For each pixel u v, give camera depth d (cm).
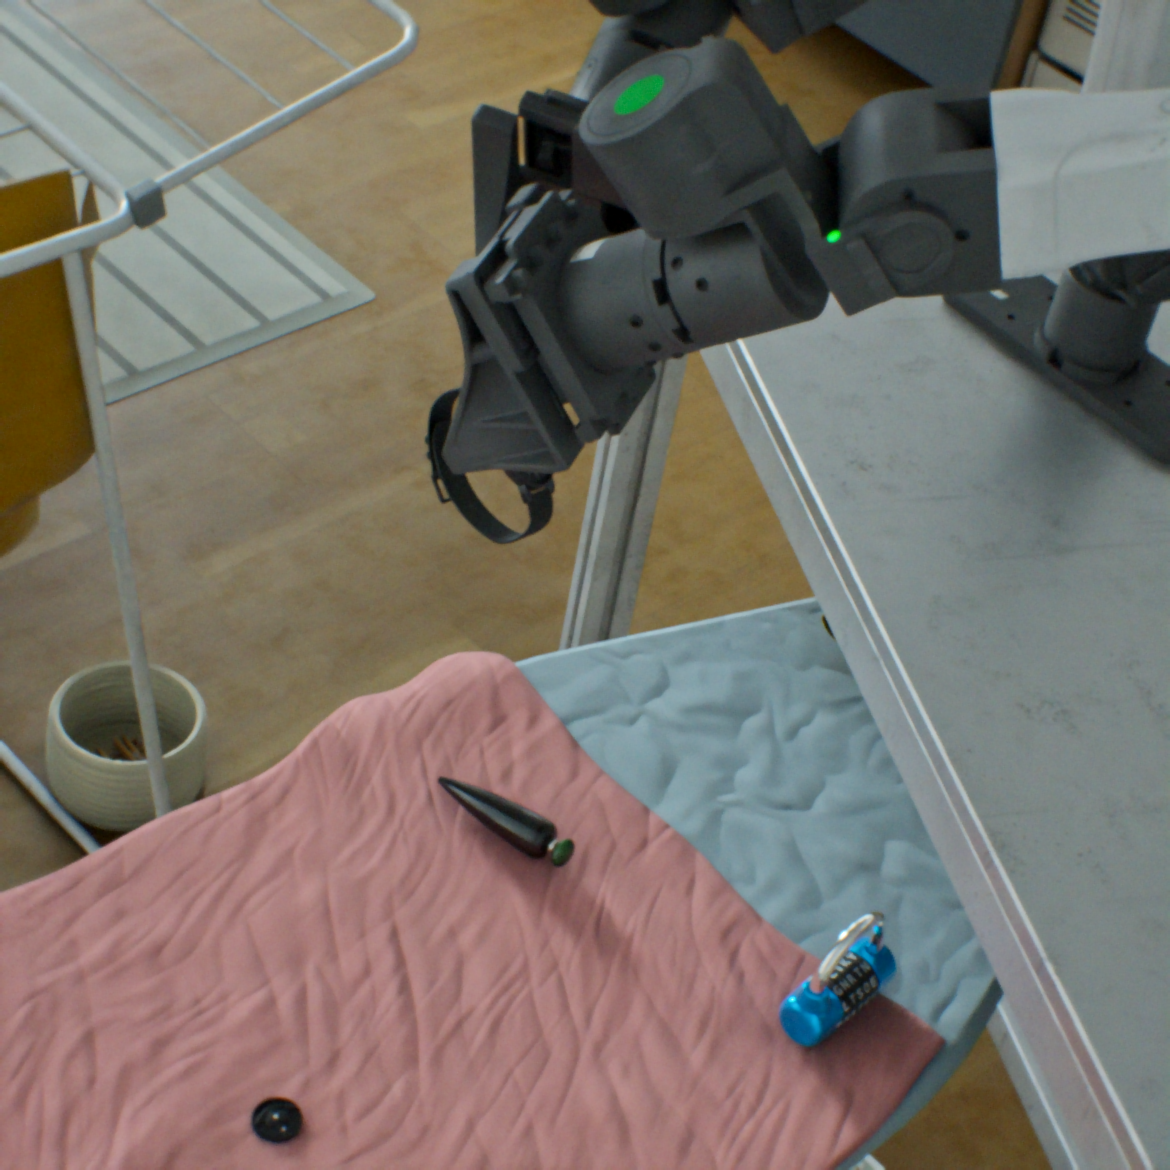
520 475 114.4
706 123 98.4
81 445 188.5
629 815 141.3
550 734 145.1
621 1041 129.5
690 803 142.9
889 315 157.6
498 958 132.4
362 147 349.9
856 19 371.6
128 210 174.3
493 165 115.8
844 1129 127.4
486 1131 124.1
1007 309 158.2
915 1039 132.4
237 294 319.5
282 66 362.3
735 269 101.9
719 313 103.3
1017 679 134.0
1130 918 122.3
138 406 300.8
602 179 116.7
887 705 135.8
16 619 271.1
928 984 135.6
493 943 133.1
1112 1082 114.6
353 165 346.2
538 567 289.9
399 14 186.4
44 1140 120.2
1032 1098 212.7
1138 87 138.5
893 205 98.5
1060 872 123.9
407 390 310.9
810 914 138.0
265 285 321.8
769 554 297.8
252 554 284.4
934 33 361.5
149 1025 126.0
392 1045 127.2
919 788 132.6
